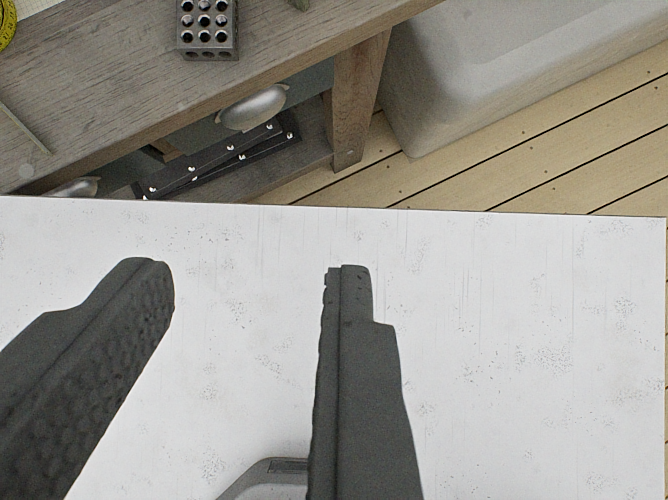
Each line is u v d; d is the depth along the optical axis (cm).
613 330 36.1
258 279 36.9
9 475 6.0
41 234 37.5
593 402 36.0
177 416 36.7
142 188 104.0
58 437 7.0
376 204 129.1
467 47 71.5
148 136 43.7
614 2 71.3
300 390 36.5
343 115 81.5
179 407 36.7
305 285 36.8
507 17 71.5
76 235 37.4
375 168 129.5
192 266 37.1
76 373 7.5
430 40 72.4
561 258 36.4
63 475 7.2
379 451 5.8
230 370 36.7
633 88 128.7
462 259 36.6
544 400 36.1
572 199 127.9
